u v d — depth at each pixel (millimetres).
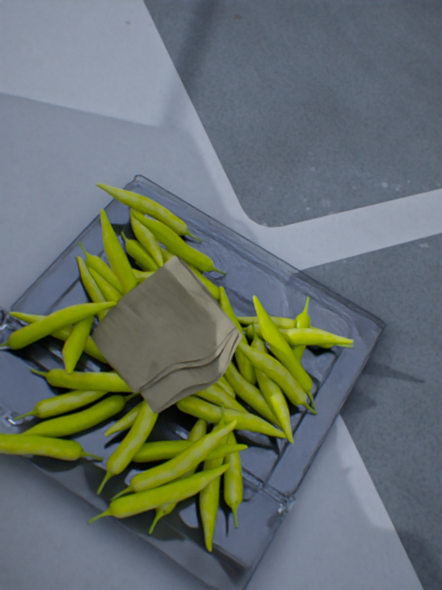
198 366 888
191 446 831
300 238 1130
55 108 1173
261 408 934
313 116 1275
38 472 870
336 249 1132
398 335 1069
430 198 1227
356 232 1157
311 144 1239
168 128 1197
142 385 845
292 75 1320
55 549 829
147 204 1040
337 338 949
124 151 1154
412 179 1241
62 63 1228
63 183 1098
